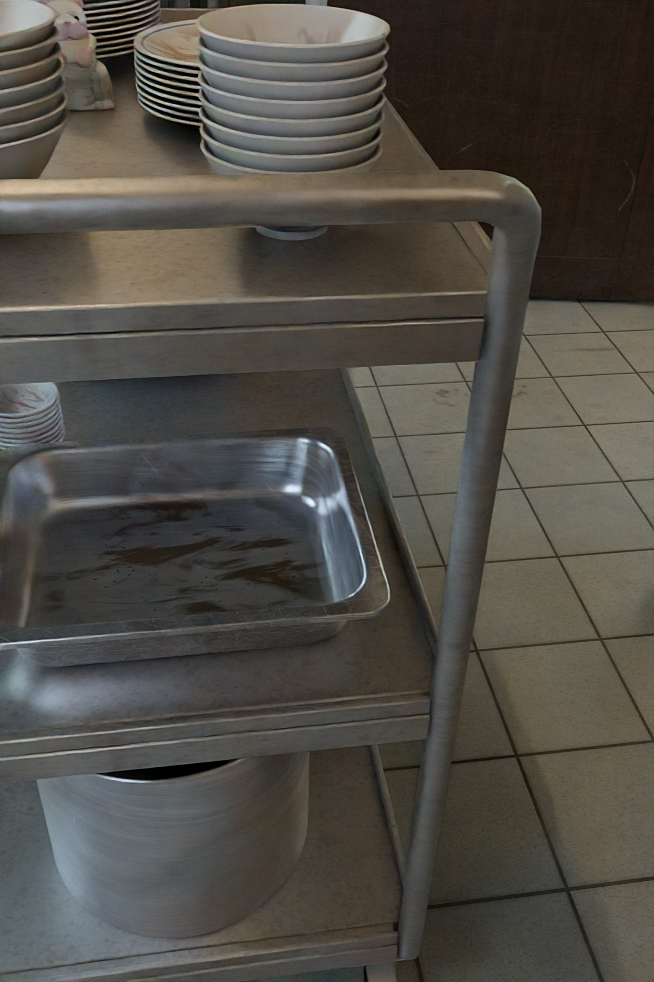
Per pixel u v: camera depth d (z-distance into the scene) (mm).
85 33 823
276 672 782
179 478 942
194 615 738
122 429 1059
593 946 1121
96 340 522
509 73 2170
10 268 585
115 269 589
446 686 734
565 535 1727
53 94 603
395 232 649
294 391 1135
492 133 2248
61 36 814
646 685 1447
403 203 471
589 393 2129
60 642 718
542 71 2166
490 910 1153
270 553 898
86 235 629
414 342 552
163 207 455
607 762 1331
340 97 561
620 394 2130
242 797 852
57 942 943
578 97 2197
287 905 981
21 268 586
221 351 537
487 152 2274
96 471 926
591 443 1969
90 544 901
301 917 971
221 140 586
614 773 1317
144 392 1123
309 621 744
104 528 920
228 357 540
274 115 558
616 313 2452
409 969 1093
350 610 749
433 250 627
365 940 939
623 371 2213
